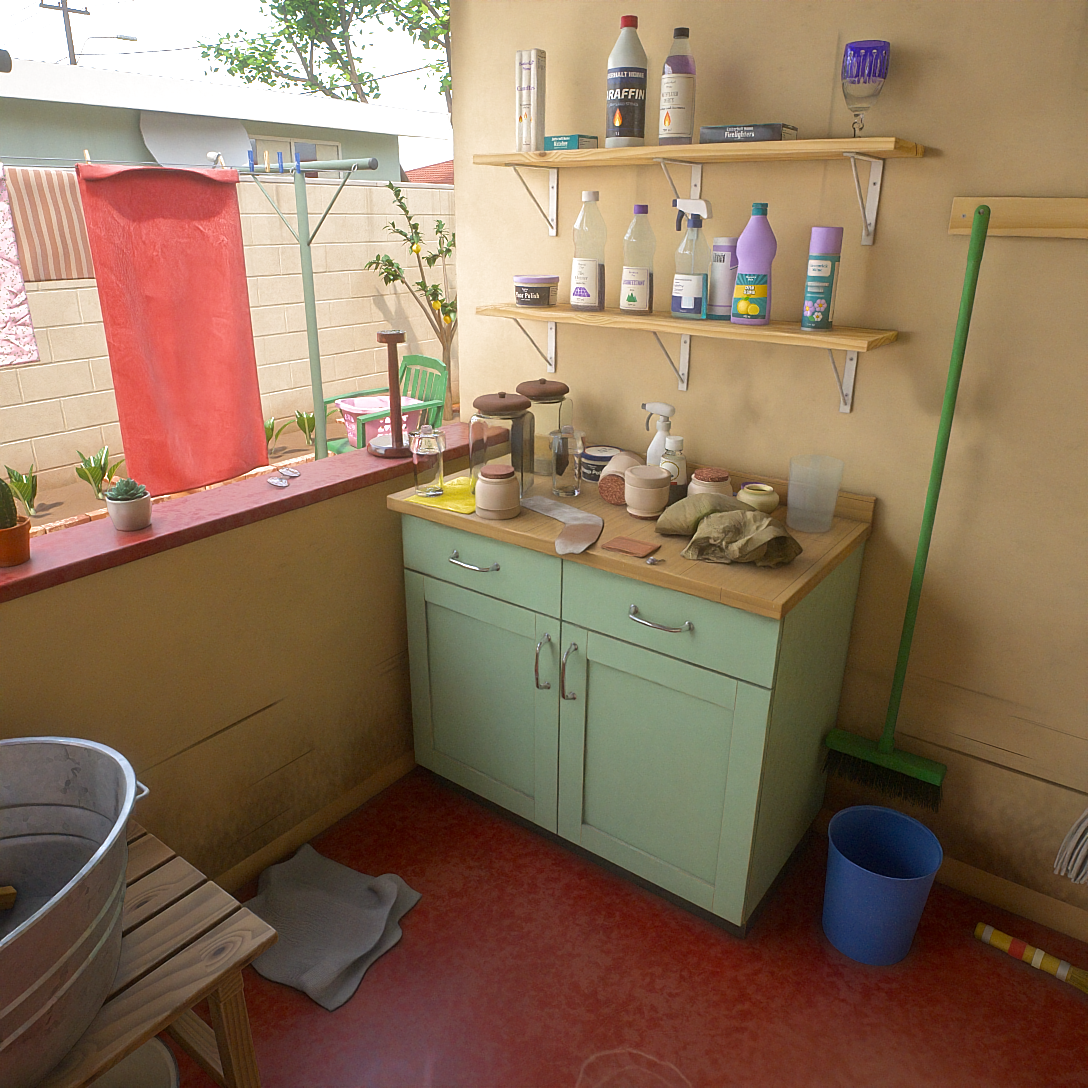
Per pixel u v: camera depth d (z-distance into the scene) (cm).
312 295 381.1
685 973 182.5
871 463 188.3
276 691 200.3
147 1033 121.4
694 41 184.4
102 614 160.5
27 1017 107.1
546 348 232.7
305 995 176.3
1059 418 163.5
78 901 111.2
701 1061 163.0
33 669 152.0
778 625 155.8
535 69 195.0
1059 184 152.4
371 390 452.7
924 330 173.7
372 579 218.1
